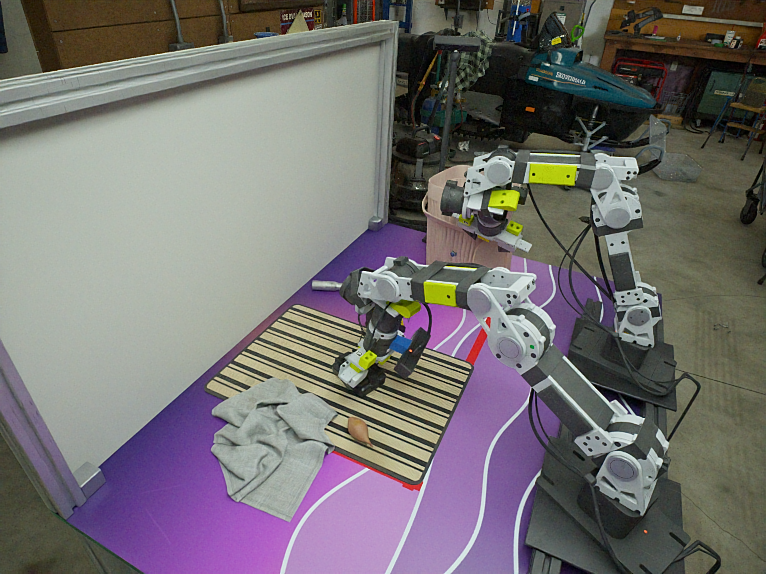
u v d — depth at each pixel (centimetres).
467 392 103.9
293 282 129.4
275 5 254.0
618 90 388.1
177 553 72.9
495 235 107.9
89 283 72.8
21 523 148.6
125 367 84.0
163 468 84.9
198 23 212.2
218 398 99.1
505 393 104.1
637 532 73.2
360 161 145.7
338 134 129.0
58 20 157.3
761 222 368.3
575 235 333.5
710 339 243.2
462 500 82.6
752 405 205.9
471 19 691.0
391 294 82.8
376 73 139.0
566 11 575.6
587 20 635.5
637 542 71.9
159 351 90.5
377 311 88.2
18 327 64.6
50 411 72.6
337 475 85.6
